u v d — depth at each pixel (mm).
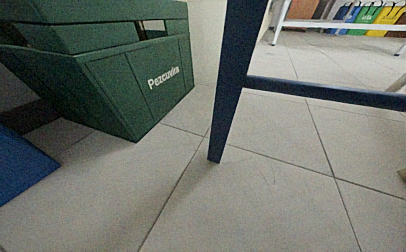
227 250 181
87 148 314
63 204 222
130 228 198
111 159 291
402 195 240
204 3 435
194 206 222
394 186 253
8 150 207
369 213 218
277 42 1591
